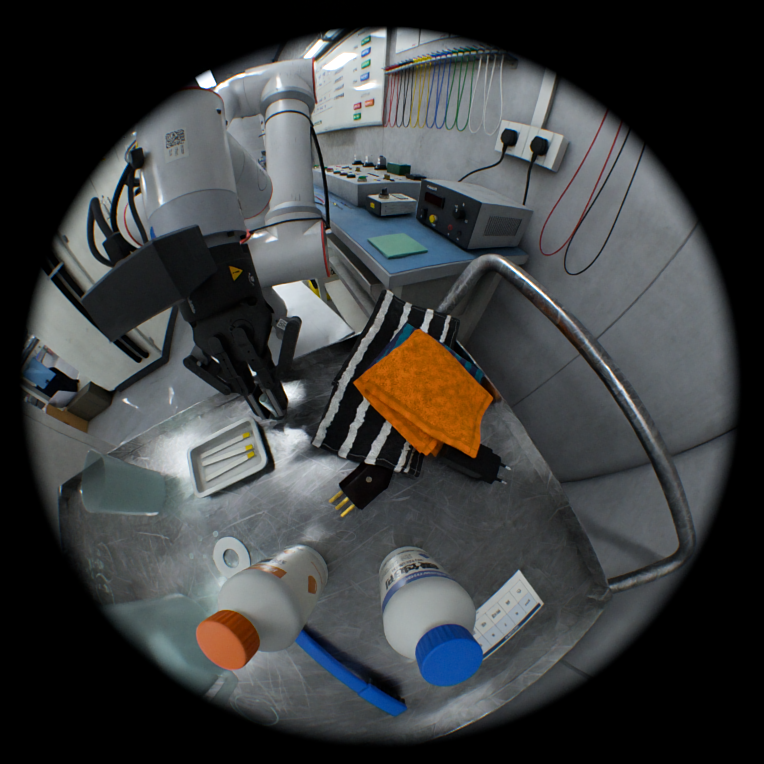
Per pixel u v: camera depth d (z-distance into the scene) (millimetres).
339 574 167
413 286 398
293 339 175
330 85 527
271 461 220
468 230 335
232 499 194
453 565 174
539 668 83
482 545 183
